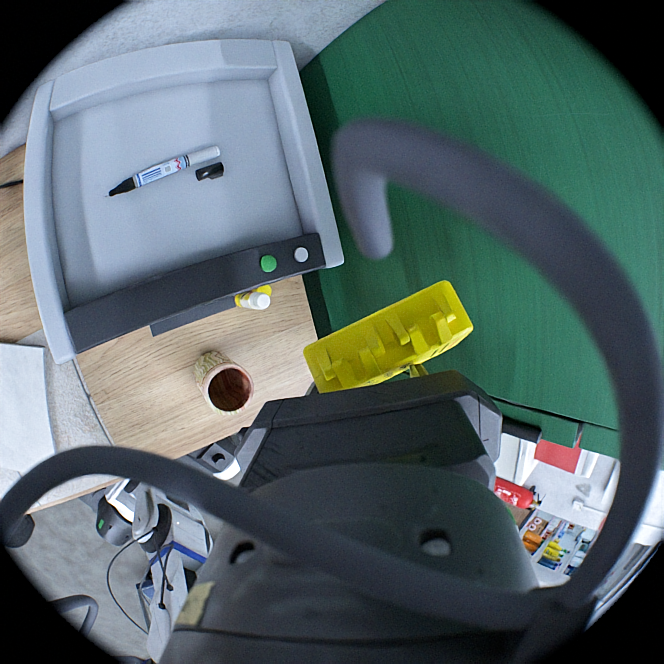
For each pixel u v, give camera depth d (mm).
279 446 111
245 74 285
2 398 265
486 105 233
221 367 399
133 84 207
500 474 1327
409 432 102
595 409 244
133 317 257
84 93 170
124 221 264
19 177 245
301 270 348
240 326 510
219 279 300
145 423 435
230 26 245
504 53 177
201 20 208
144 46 211
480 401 115
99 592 872
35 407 308
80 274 245
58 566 746
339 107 403
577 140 173
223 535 57
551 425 302
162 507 580
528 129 211
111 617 875
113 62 175
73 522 860
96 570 892
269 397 553
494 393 368
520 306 302
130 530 744
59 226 220
